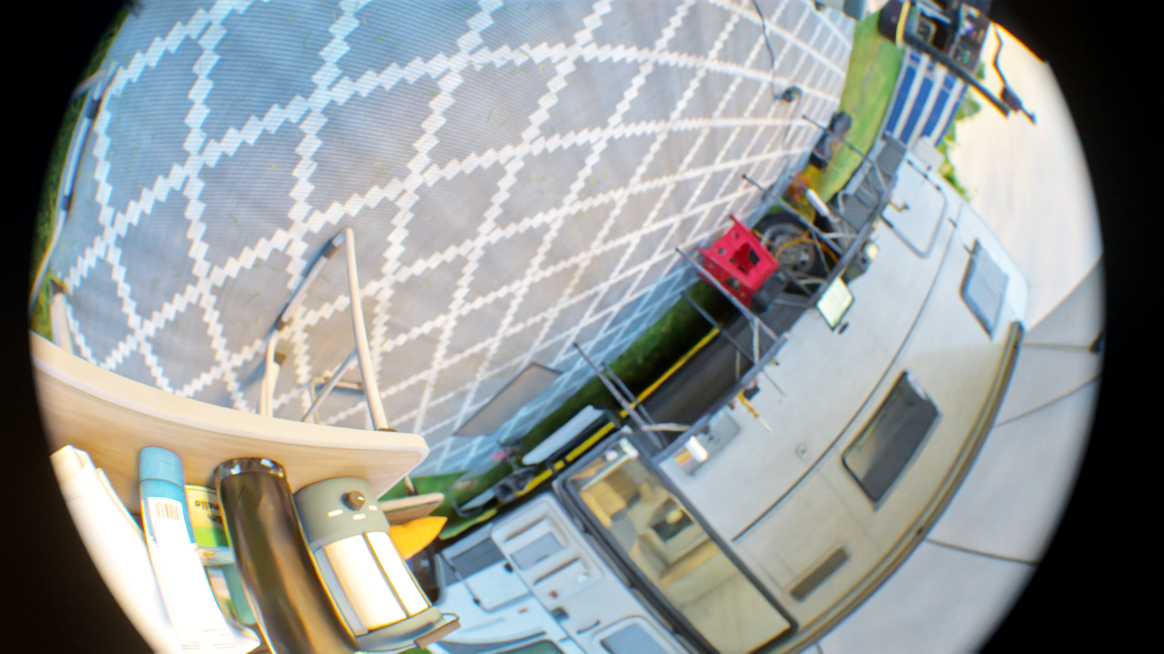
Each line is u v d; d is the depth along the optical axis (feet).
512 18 1.477
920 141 9.208
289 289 1.785
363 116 1.427
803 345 5.702
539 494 6.602
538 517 6.040
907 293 4.906
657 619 4.502
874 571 3.179
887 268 5.281
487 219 2.580
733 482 5.365
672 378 8.434
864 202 5.819
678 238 4.936
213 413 0.368
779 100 3.826
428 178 1.997
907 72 7.556
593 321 5.145
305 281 1.810
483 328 3.568
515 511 6.247
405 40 1.247
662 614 4.696
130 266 0.699
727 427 5.770
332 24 0.930
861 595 3.060
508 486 6.425
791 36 2.826
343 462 0.722
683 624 4.534
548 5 1.509
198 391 1.513
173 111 0.561
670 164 3.477
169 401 0.273
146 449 0.217
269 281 1.633
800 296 5.923
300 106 1.136
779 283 5.027
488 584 6.097
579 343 5.422
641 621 4.521
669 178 3.671
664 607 4.831
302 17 0.793
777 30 2.626
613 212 3.515
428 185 2.034
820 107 4.931
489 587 6.058
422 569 7.030
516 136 2.171
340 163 1.530
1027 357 2.023
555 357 5.243
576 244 3.530
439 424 4.495
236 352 1.686
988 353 3.296
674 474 5.847
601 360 6.713
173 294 1.065
